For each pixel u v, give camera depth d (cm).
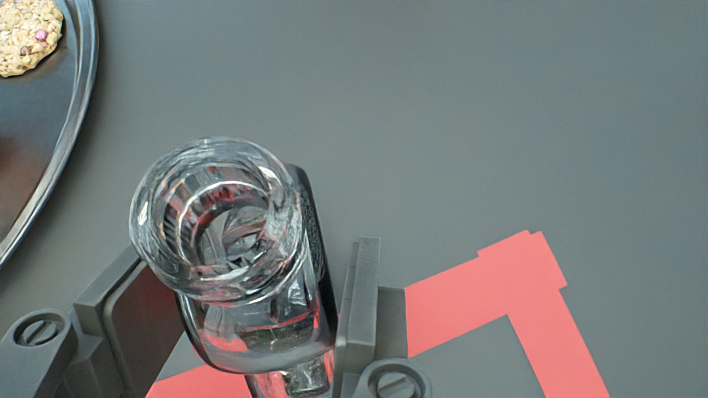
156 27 28.8
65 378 7.0
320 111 27.1
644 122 28.3
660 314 23.8
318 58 28.4
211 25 29.0
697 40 31.6
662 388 22.4
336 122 26.9
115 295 7.9
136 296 8.5
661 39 31.2
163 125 26.3
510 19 30.6
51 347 6.6
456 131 27.1
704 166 27.5
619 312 23.8
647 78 29.7
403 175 25.9
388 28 29.6
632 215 25.9
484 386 22.1
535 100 28.3
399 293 9.8
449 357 22.6
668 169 27.2
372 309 8.0
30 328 7.0
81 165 25.1
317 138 26.5
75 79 27.0
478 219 25.2
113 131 26.0
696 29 32.0
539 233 25.1
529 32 30.3
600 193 26.2
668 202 26.3
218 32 28.8
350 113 27.2
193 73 27.6
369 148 26.4
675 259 25.0
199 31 28.8
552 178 26.4
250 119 26.7
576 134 27.6
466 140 26.9
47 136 25.6
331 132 26.6
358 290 8.5
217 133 26.2
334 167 25.9
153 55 28.0
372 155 26.3
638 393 22.2
